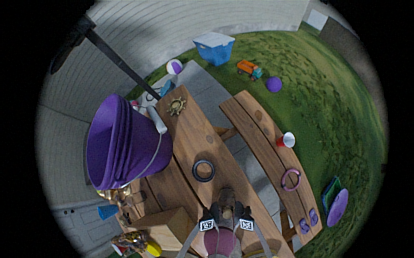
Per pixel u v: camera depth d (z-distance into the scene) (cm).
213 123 103.7
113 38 46.4
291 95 95.8
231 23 119.6
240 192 20.0
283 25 128.5
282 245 12.3
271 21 117.6
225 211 11.1
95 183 7.6
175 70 117.9
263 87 105.0
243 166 88.9
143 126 14.5
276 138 49.0
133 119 11.4
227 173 21.6
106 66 74.1
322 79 90.7
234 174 21.3
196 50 148.5
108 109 13.2
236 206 11.2
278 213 68.6
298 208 35.1
